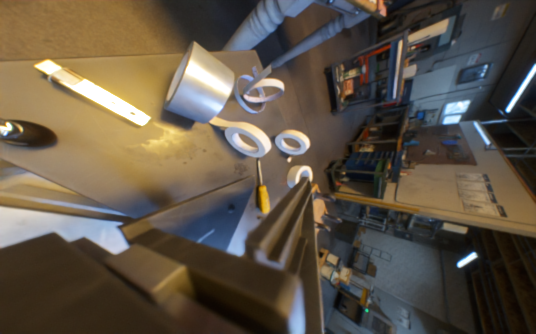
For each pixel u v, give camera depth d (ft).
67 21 1.609
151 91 0.647
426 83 13.772
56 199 1.153
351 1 1.501
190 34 2.472
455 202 5.955
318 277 0.200
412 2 10.972
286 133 1.124
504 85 11.637
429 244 17.336
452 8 9.581
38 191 1.169
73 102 0.501
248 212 1.193
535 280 7.775
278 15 1.504
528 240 9.220
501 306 10.238
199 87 0.503
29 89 0.441
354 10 2.236
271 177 1.349
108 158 0.580
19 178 1.171
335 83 6.130
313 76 5.624
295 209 0.207
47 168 0.482
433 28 4.456
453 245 16.509
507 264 9.660
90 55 1.752
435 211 5.908
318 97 6.163
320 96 6.284
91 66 0.519
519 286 8.786
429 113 15.032
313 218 0.258
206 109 0.578
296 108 5.083
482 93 12.508
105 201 0.590
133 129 0.621
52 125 0.478
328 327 14.239
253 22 1.613
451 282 13.588
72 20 1.630
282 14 1.431
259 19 1.551
